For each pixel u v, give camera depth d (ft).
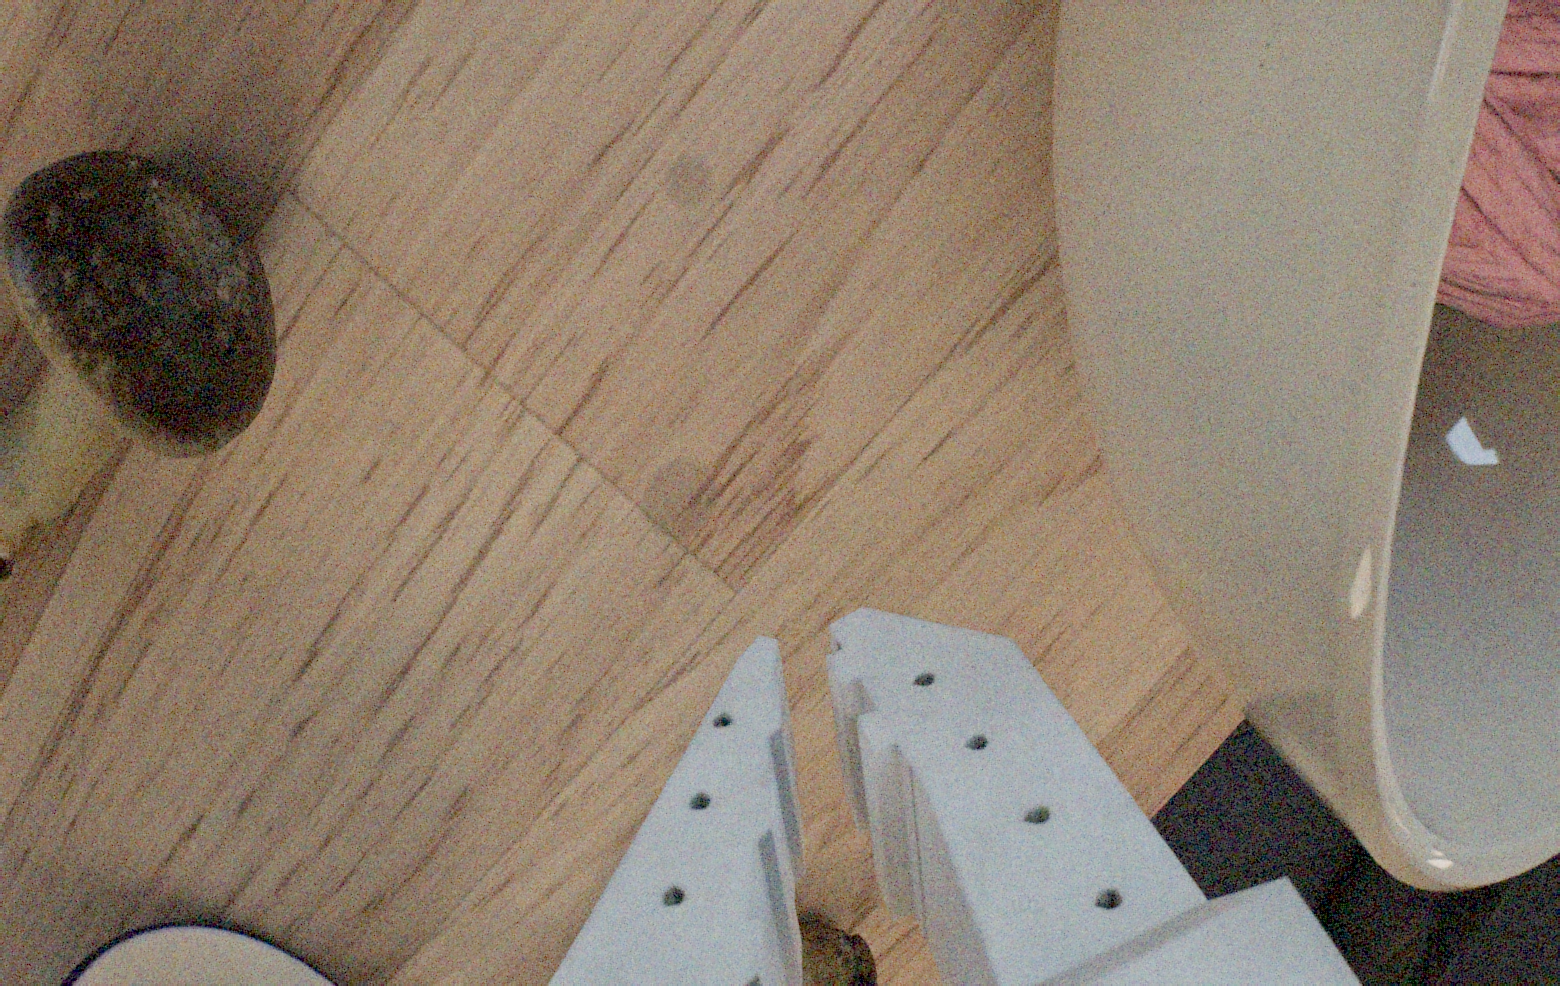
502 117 0.466
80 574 0.501
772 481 0.584
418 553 0.548
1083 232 0.344
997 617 0.669
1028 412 0.607
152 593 0.517
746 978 0.256
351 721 0.582
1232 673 0.357
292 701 0.567
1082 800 0.275
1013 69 0.515
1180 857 5.229
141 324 0.366
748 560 0.602
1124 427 0.351
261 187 0.449
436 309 0.496
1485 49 0.194
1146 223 0.303
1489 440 0.545
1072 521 0.651
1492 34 0.193
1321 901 5.979
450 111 0.458
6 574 0.441
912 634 0.356
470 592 0.566
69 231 0.355
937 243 0.547
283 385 0.491
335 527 0.530
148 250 0.372
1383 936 5.552
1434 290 0.218
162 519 0.502
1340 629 0.268
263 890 0.620
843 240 0.533
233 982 0.620
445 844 0.638
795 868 0.355
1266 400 0.270
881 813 0.323
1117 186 0.313
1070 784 0.282
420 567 0.552
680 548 0.587
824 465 0.588
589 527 0.568
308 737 0.580
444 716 0.596
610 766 0.642
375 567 0.545
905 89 0.507
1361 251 0.228
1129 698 0.738
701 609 0.608
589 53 0.463
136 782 0.563
